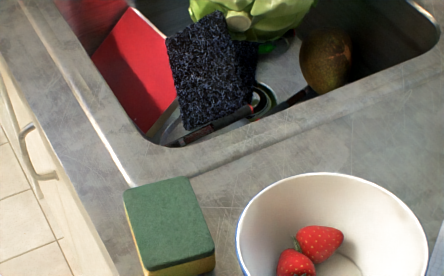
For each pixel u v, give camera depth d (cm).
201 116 90.0
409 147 72.2
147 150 73.9
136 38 103.5
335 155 72.2
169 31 112.1
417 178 69.6
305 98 102.5
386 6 90.9
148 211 64.8
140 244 62.5
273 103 102.1
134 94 101.0
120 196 70.4
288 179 61.5
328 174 61.6
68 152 74.7
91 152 74.5
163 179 71.0
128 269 64.8
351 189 61.9
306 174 61.7
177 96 92.2
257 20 91.2
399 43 90.8
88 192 71.0
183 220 63.9
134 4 106.2
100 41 107.7
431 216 66.6
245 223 59.8
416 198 68.1
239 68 103.9
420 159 71.1
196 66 90.5
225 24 89.1
